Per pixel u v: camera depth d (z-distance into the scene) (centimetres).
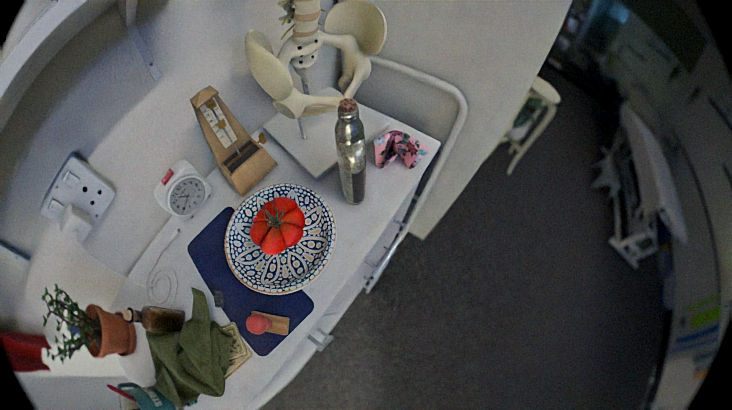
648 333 63.8
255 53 22.5
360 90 68.3
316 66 59.4
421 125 64.8
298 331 30.0
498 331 96.9
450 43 40.1
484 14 30.4
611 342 75.6
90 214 19.8
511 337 94.2
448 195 81.7
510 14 27.1
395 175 44.1
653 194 70.5
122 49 16.2
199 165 43.6
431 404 79.6
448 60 43.8
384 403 81.2
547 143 169.9
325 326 60.4
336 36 34.9
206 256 34.8
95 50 11.9
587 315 92.0
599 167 159.7
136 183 30.2
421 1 35.6
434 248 122.5
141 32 17.5
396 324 102.4
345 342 97.8
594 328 85.8
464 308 105.1
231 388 24.0
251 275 31.6
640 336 66.7
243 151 41.3
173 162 36.8
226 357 25.2
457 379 85.7
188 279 32.7
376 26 33.5
